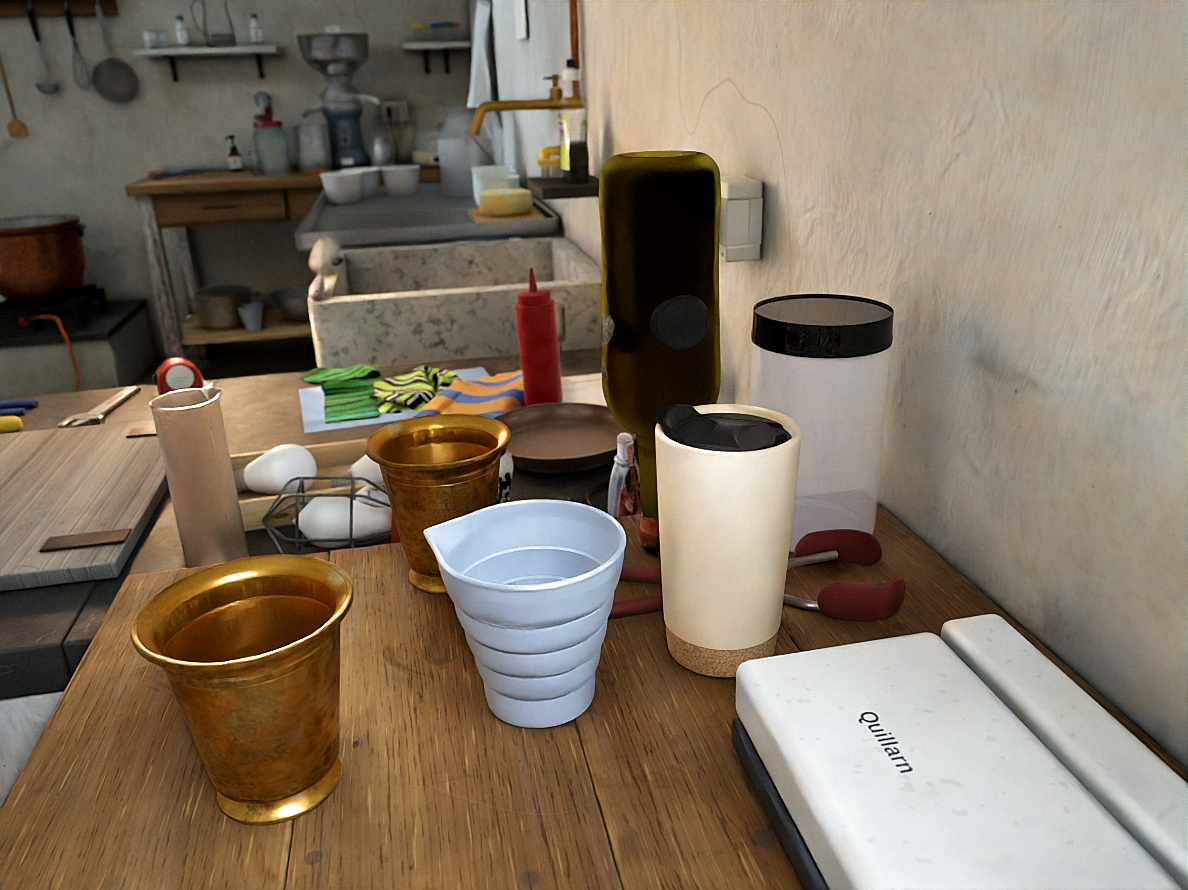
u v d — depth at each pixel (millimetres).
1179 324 456
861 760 396
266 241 4341
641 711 525
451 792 470
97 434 1244
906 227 695
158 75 4007
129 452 1178
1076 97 510
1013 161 567
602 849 432
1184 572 468
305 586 480
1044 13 528
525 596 459
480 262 2128
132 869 430
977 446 633
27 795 477
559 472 1118
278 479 1042
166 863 432
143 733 520
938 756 396
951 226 638
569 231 2147
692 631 542
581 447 1187
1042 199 545
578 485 1090
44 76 3925
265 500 996
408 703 539
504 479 978
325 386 1427
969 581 660
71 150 4045
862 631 594
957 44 611
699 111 1141
